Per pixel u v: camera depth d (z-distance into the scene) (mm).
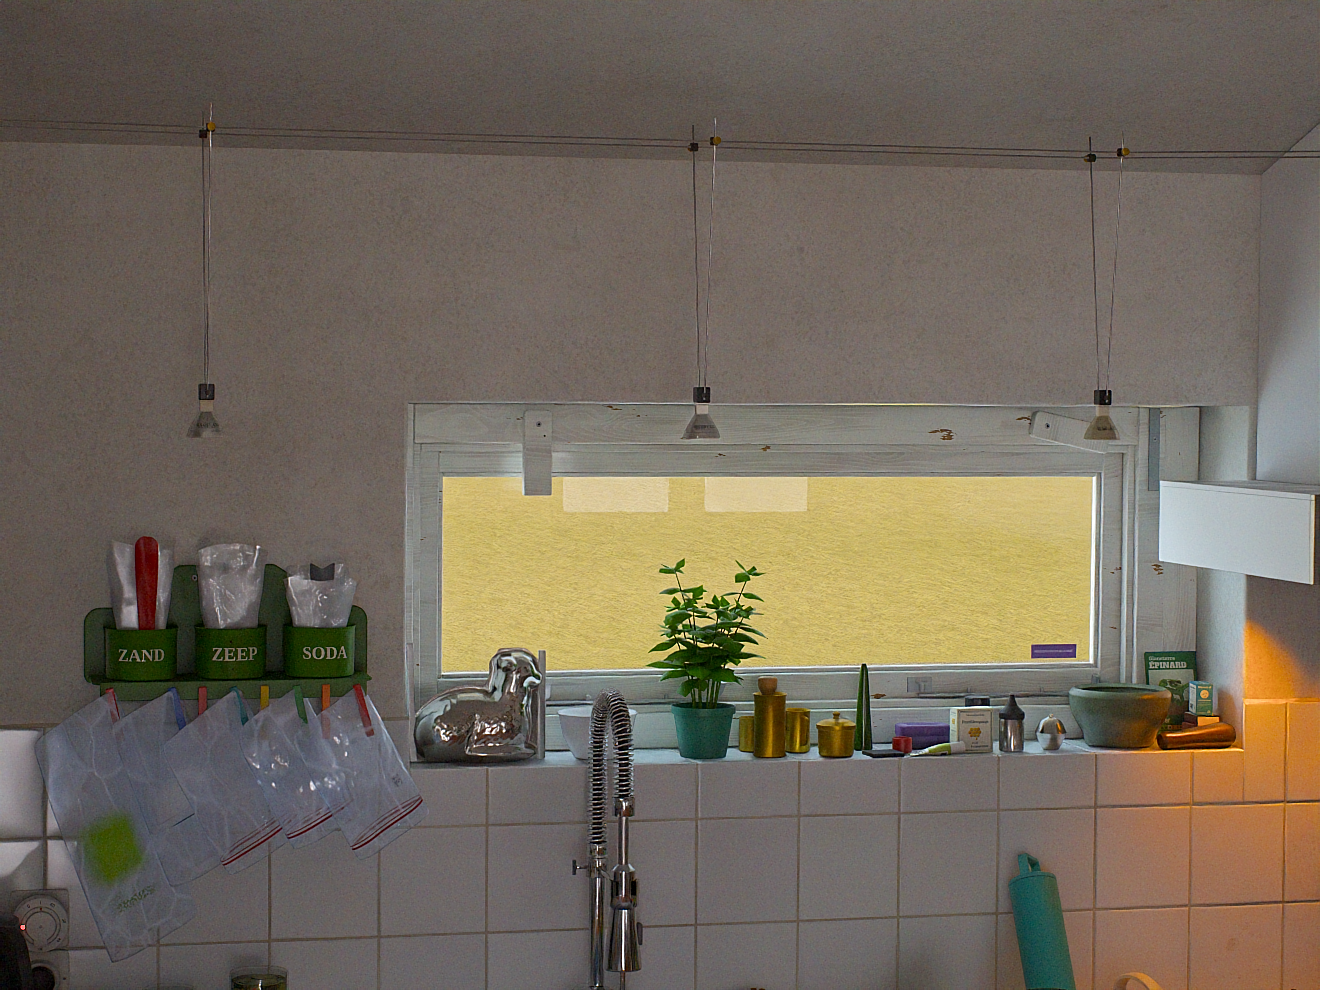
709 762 4223
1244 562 4090
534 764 4186
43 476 3989
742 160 4196
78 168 3980
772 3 3703
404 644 4117
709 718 4246
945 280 4281
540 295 4139
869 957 4290
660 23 3737
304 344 4064
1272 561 4004
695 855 4222
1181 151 3955
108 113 3889
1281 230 4323
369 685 4107
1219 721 4507
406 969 4128
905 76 3950
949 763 4306
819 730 4292
